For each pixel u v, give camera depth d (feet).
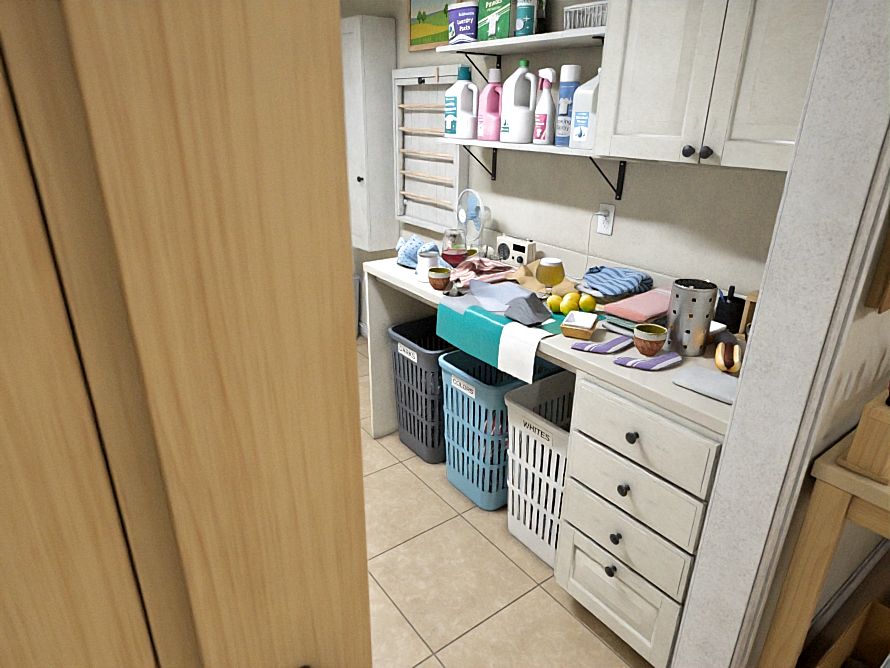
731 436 3.845
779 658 4.286
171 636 1.072
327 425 1.070
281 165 0.865
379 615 6.054
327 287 0.978
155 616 1.038
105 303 0.828
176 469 0.916
